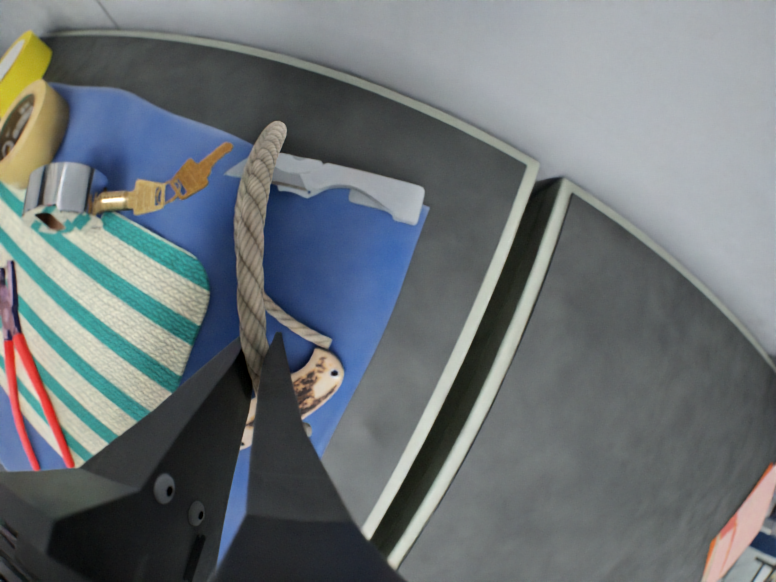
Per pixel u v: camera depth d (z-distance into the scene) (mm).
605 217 244
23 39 156
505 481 226
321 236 227
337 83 236
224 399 77
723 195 152
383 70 227
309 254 226
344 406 221
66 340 204
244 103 230
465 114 241
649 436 236
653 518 232
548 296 236
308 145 231
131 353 209
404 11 161
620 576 226
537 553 223
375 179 225
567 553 225
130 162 220
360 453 221
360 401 223
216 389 73
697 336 246
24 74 180
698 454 240
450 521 221
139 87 225
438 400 230
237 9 194
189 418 62
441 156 237
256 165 97
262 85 232
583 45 129
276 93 232
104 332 208
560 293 237
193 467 61
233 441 81
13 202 203
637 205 229
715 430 243
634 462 234
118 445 51
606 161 206
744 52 62
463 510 223
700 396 243
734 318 255
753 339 258
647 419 237
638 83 130
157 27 230
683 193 181
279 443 59
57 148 210
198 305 215
